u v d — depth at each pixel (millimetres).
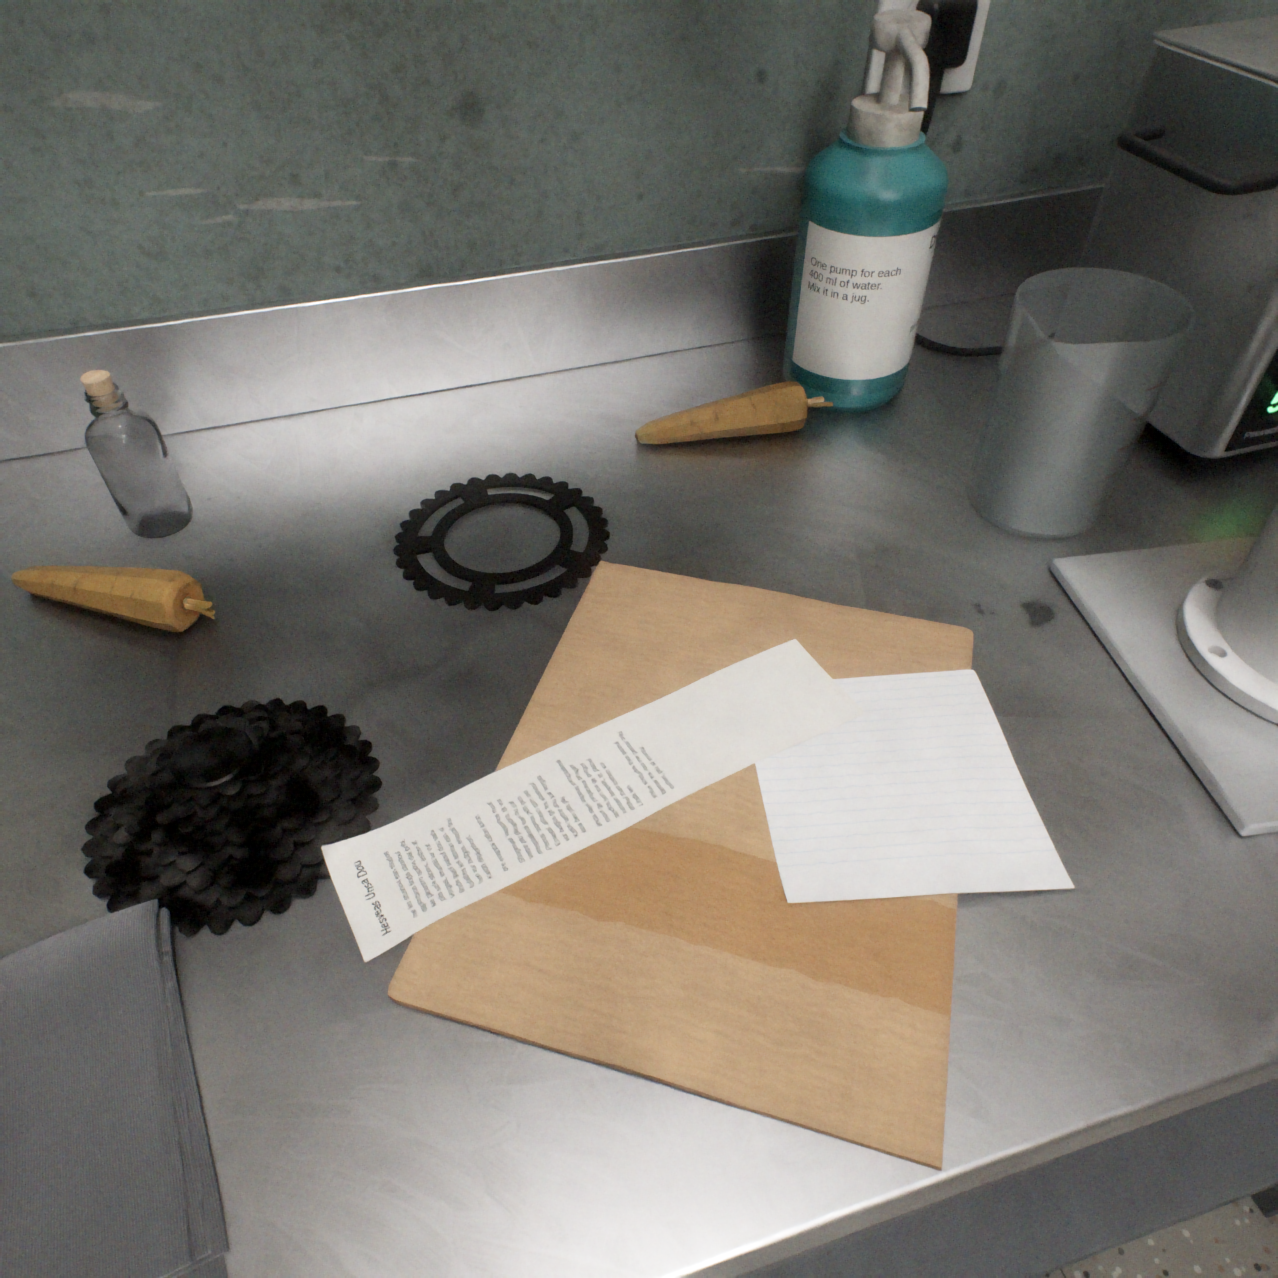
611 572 554
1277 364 560
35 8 510
